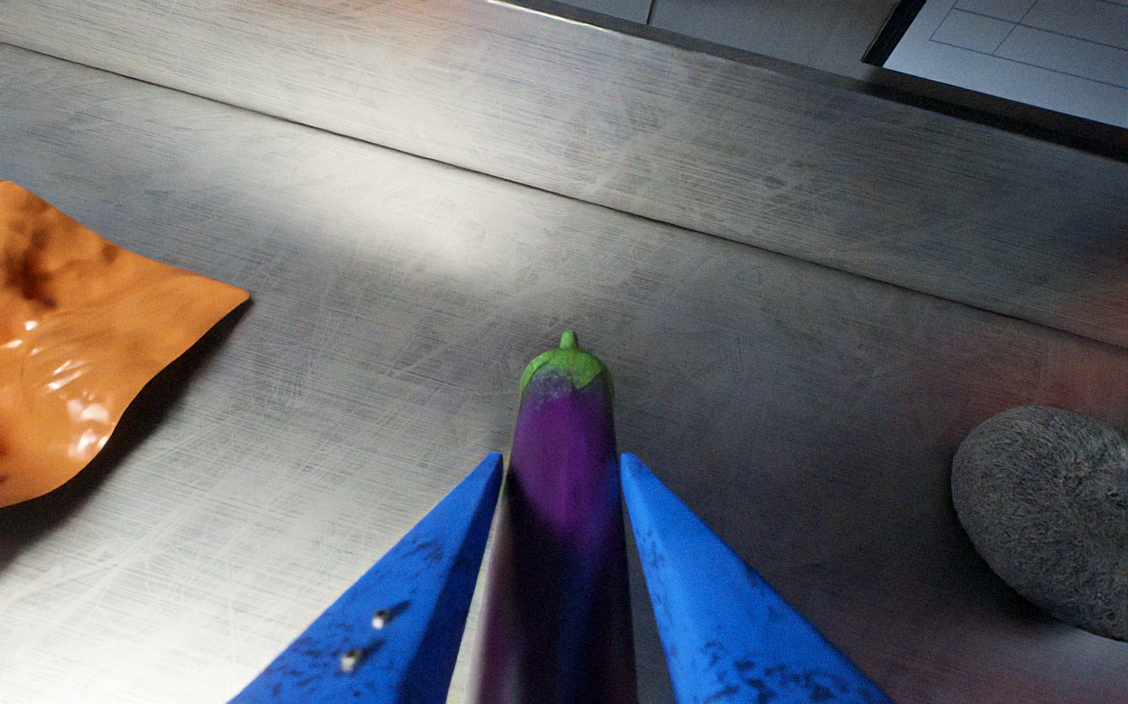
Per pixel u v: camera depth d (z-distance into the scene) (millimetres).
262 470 194
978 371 266
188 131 291
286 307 235
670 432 224
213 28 265
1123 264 245
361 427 208
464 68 247
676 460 217
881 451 232
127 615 164
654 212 293
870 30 210
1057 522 181
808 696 54
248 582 173
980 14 184
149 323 203
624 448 217
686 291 271
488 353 235
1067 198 225
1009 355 275
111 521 178
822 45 219
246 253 249
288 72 277
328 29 249
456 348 234
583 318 253
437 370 227
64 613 162
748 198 269
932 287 287
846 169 240
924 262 274
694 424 228
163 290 215
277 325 229
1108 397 267
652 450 218
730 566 80
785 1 209
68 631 159
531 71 240
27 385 182
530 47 230
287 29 254
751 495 213
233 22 259
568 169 283
